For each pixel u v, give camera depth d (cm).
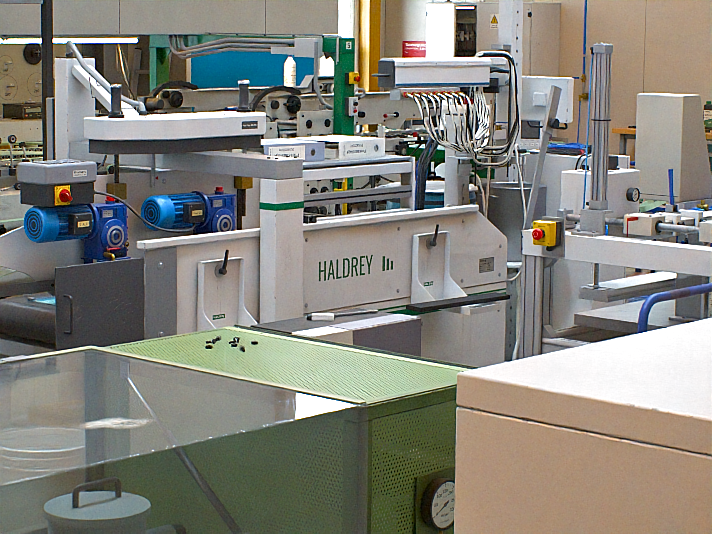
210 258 636.5
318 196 752.2
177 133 665.5
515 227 805.0
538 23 1603.6
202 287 630.6
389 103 1326.3
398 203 882.4
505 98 839.8
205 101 1338.8
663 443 95.3
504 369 105.4
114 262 602.5
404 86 740.9
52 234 629.6
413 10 1742.3
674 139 678.4
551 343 616.3
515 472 102.1
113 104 661.6
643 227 599.6
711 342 114.9
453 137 816.5
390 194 785.7
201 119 673.6
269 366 366.0
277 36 1266.0
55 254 652.6
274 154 748.6
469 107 746.5
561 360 108.4
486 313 757.2
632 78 1581.7
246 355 376.4
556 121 623.1
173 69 1506.4
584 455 98.8
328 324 611.0
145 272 612.7
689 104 677.8
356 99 1227.2
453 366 366.8
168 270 621.6
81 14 1235.6
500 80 775.7
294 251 653.9
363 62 1740.8
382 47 1769.1
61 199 625.8
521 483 101.9
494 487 103.3
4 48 1432.9
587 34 1609.2
